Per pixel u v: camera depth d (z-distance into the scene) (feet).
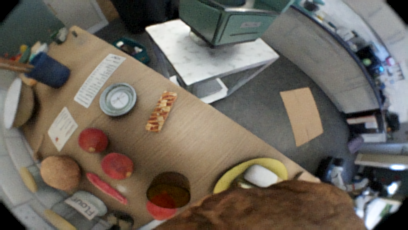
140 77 0.923
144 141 0.838
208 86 3.279
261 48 1.474
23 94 0.415
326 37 2.406
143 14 2.944
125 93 0.856
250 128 4.057
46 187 0.389
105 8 3.280
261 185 0.698
